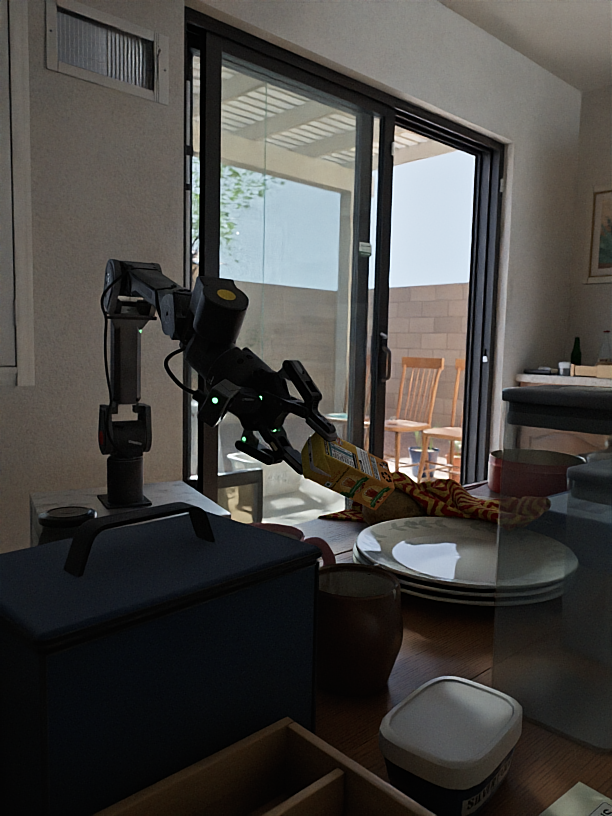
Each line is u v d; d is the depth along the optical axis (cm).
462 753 37.9
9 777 33.8
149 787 33.7
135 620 34.3
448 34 267.0
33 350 161.5
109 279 106.6
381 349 264.3
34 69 158.5
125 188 177.3
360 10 231.7
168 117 184.2
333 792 35.3
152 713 35.5
